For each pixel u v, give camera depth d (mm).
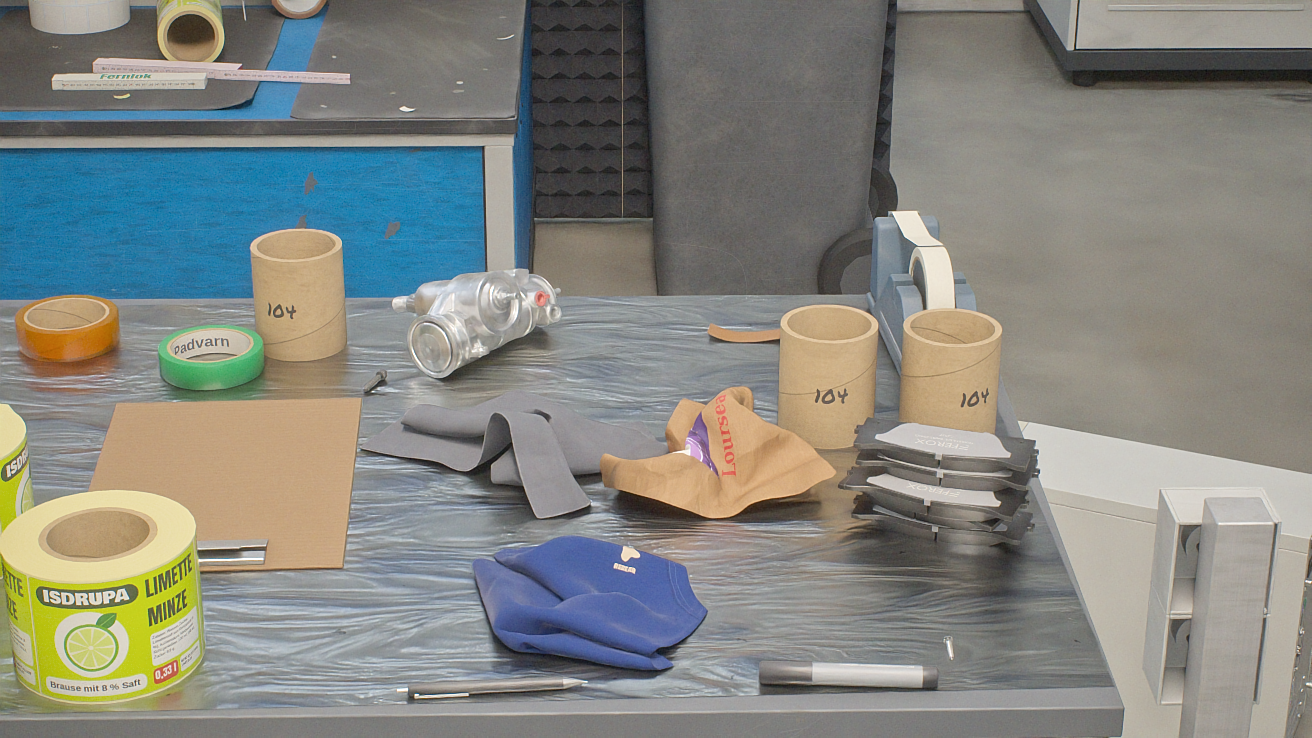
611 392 2320
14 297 3807
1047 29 6134
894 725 1820
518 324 2395
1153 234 5055
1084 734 1828
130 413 2266
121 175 3729
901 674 1833
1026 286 4795
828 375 2182
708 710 1813
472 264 3804
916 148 5539
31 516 1864
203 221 3763
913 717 1818
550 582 1939
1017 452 2026
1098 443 3338
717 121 4433
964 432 2058
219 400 2300
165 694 1828
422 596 1964
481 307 2327
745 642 1901
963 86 5957
